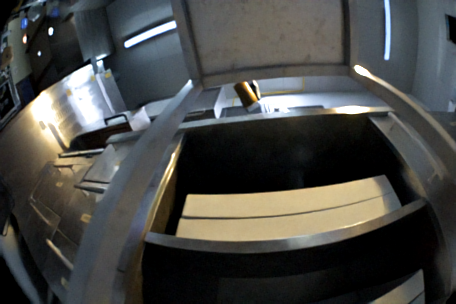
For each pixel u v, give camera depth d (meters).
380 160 0.418
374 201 0.299
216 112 1.411
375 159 0.448
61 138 0.866
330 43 0.353
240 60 0.411
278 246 0.241
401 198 0.294
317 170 0.662
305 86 2.312
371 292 0.251
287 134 0.551
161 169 0.429
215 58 0.409
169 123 0.249
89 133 0.926
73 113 0.992
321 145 0.574
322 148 0.583
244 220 0.346
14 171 0.293
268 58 0.403
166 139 0.236
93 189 0.320
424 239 0.155
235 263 0.321
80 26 1.068
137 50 1.990
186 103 0.320
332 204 0.332
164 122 0.237
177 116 0.278
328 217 0.308
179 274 0.360
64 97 0.859
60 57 1.196
